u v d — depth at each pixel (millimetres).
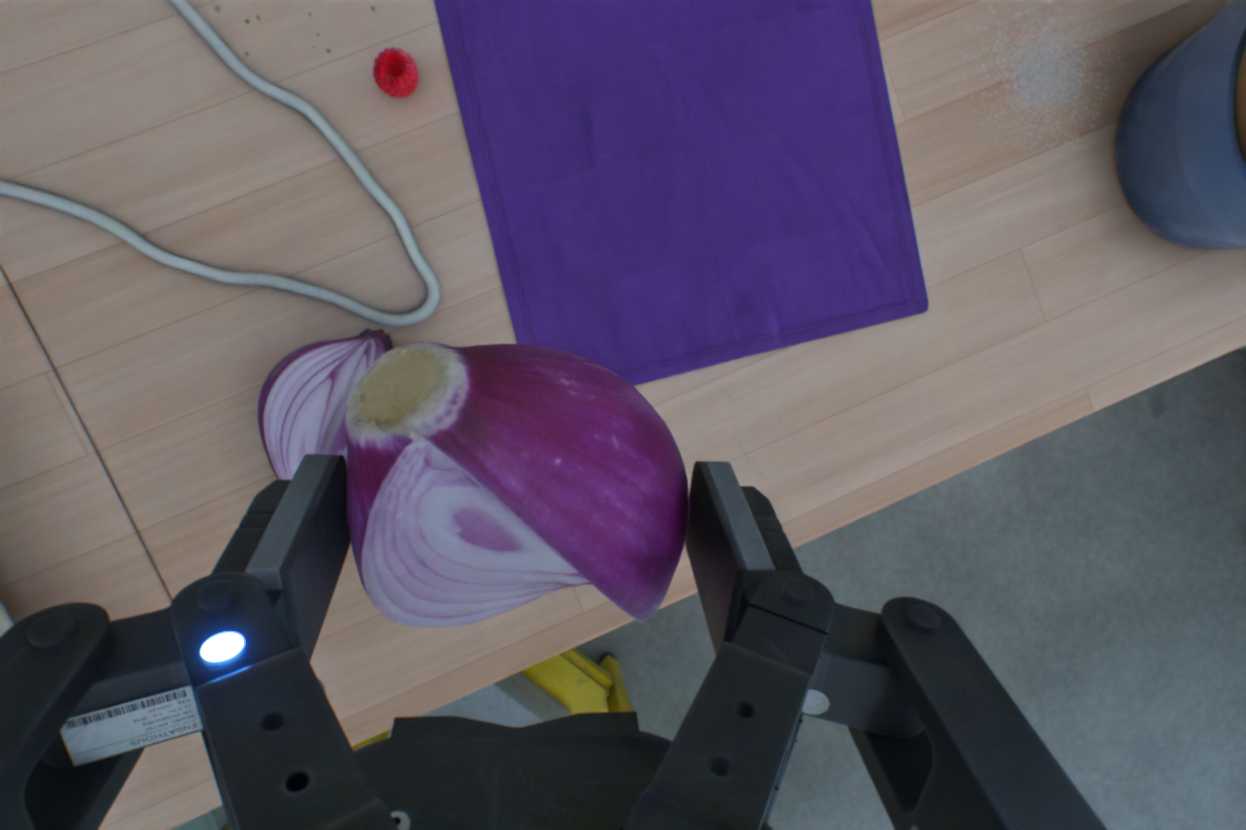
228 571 120
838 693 117
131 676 101
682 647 1308
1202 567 1406
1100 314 403
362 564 139
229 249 353
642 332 376
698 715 90
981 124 389
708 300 378
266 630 103
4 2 337
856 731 122
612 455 133
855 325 388
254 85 345
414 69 342
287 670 91
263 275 351
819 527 395
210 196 351
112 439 354
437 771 87
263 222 354
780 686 95
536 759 90
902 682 108
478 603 170
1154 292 406
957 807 95
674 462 147
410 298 364
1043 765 93
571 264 370
